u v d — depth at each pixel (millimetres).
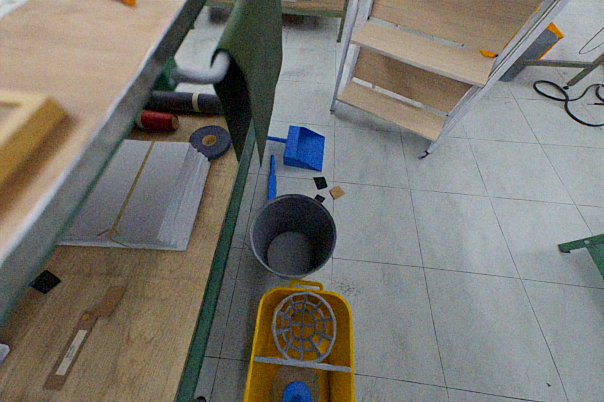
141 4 348
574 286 984
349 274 978
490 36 937
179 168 835
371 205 1142
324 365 616
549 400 802
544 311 934
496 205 1161
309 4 1695
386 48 989
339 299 714
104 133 236
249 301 916
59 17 320
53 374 640
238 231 1057
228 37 367
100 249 806
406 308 920
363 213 1119
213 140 1060
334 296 719
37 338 681
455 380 817
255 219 761
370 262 1005
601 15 2137
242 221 1082
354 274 978
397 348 854
